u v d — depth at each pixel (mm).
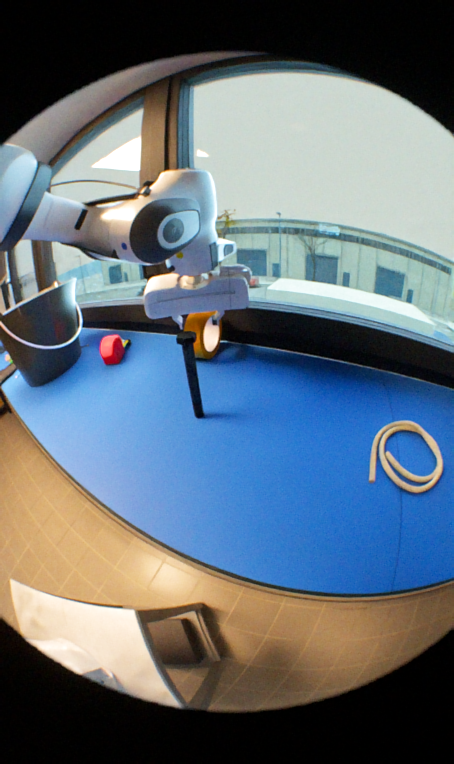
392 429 291
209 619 545
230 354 519
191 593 669
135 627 158
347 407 356
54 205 128
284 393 397
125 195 182
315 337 453
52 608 115
